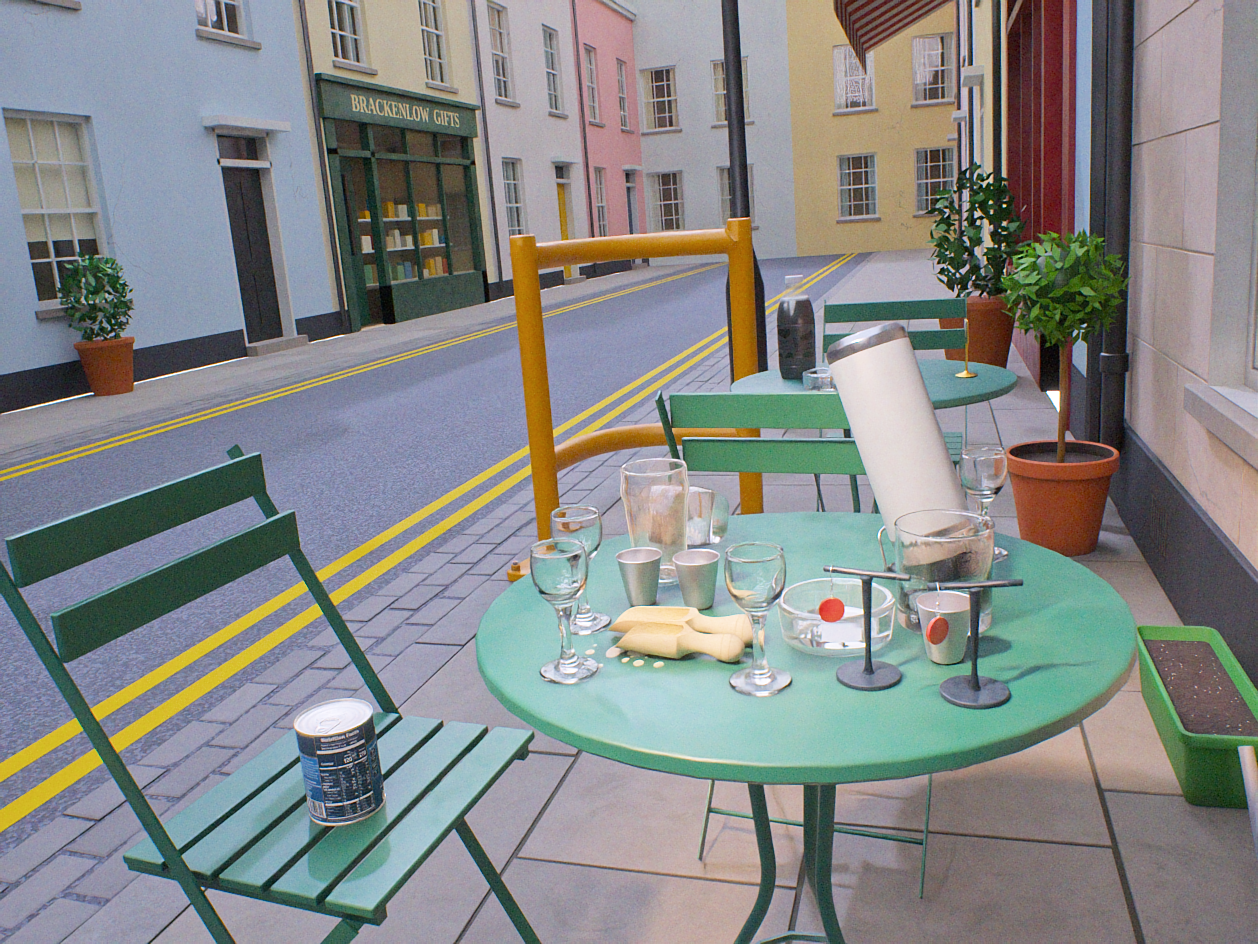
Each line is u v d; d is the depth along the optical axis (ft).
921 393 3.115
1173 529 8.532
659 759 2.316
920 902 5.206
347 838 3.593
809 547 3.633
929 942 4.912
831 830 3.196
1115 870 5.310
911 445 3.077
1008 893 5.212
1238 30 6.915
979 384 6.569
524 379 10.202
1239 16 6.893
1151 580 9.228
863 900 5.260
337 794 3.649
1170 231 8.711
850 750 2.242
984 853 5.555
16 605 3.390
